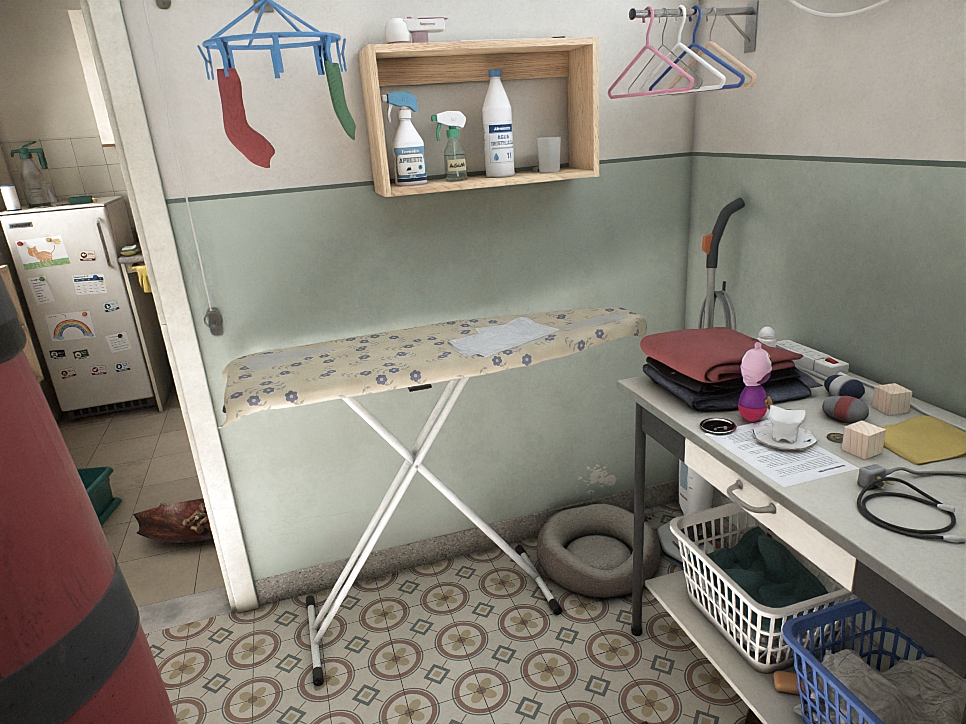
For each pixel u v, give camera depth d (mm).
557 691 1775
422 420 2147
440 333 1897
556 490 2402
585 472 2416
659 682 1781
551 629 1991
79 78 3660
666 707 1705
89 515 256
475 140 1913
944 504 1078
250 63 1679
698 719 1666
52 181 3774
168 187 1711
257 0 1637
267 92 1712
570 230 2094
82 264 3461
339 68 1482
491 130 1805
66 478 245
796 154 1719
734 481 1347
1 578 211
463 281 2039
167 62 1624
